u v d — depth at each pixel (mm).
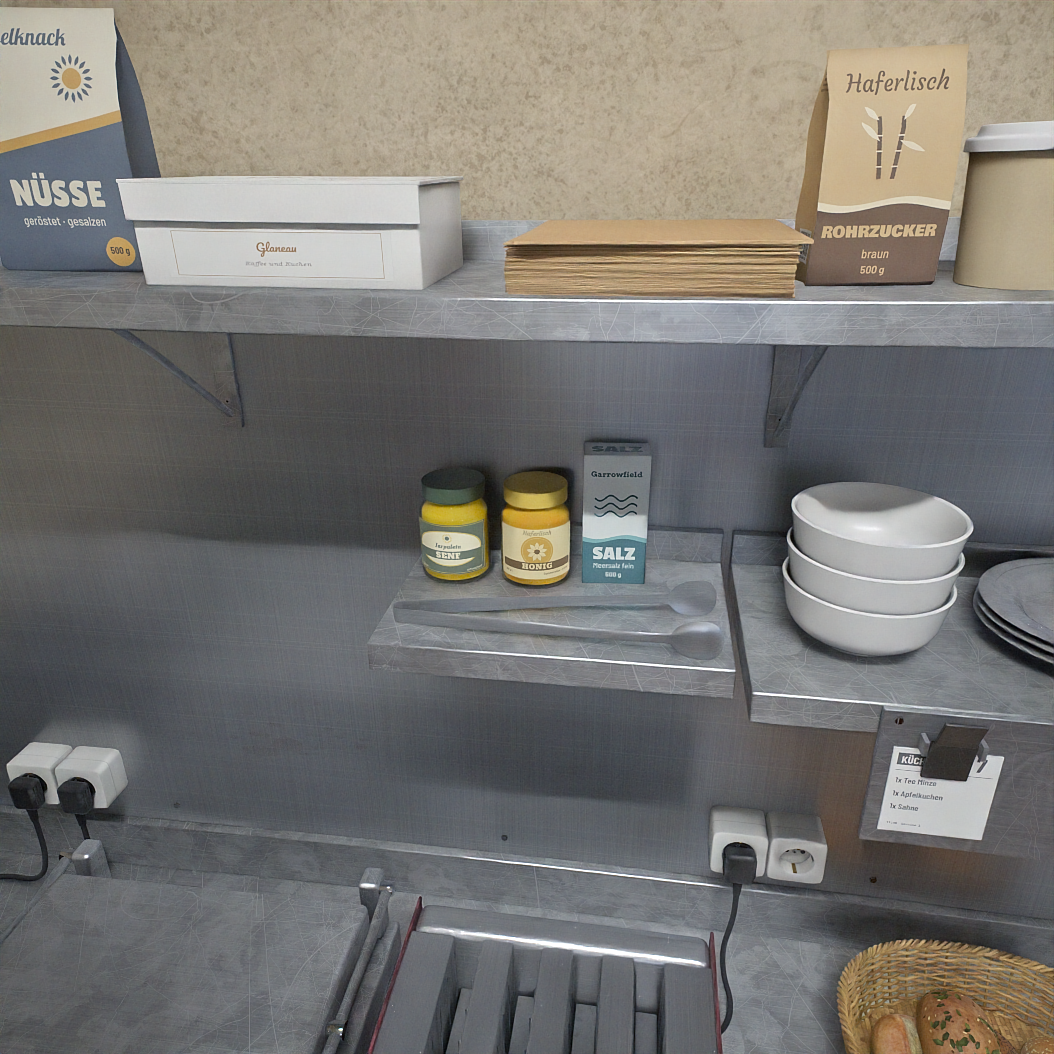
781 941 1096
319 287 624
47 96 659
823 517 756
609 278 576
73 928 894
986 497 827
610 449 802
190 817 1188
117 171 675
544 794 1074
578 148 752
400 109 761
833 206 582
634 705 995
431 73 745
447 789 1095
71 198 685
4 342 916
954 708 652
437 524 816
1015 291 567
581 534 895
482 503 838
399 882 1163
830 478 842
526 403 856
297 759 1112
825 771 993
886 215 583
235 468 939
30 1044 783
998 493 824
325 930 884
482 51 732
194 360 891
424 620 768
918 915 1046
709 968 838
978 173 568
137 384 913
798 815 1023
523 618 782
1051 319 533
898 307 543
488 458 888
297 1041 778
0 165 680
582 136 747
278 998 816
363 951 875
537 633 741
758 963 1067
